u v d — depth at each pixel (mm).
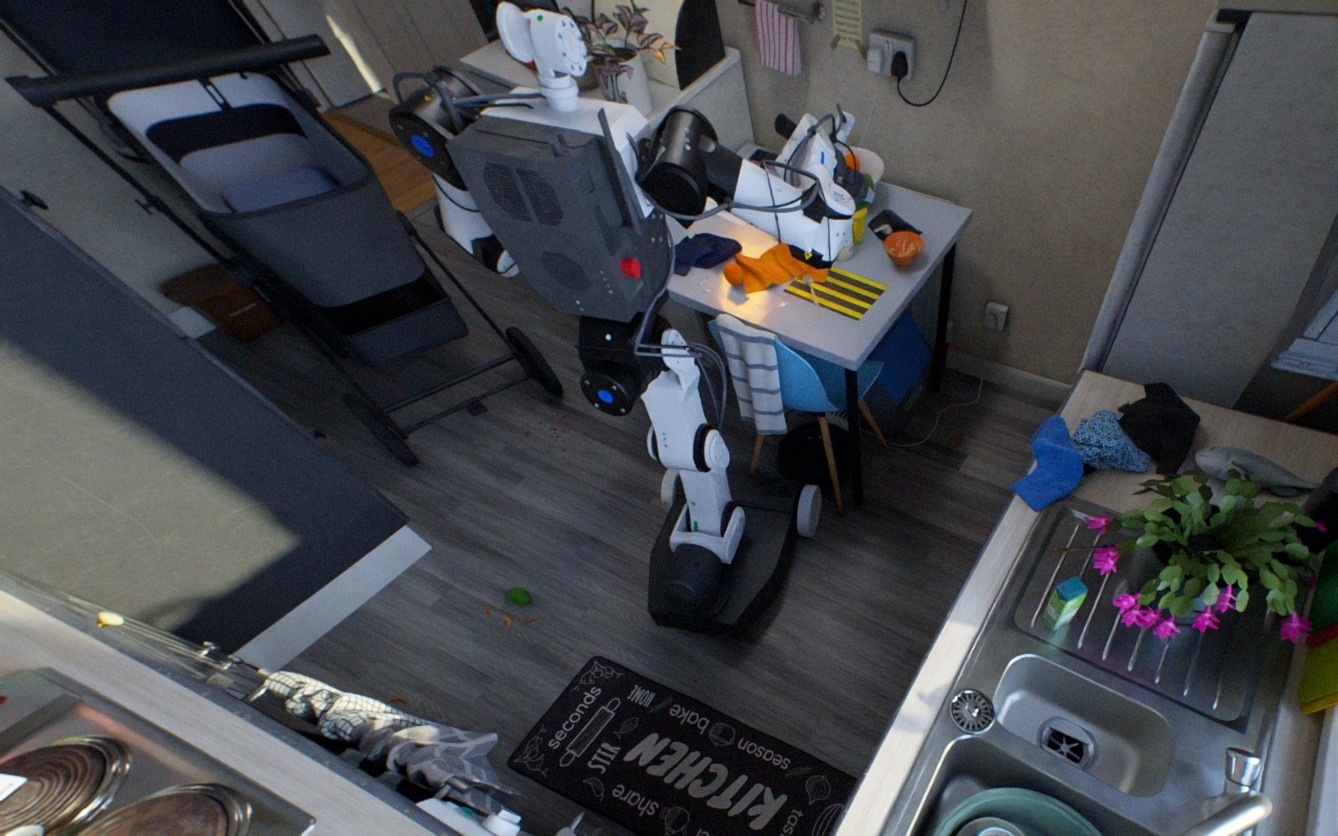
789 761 1965
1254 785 1034
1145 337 1538
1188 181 1285
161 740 1133
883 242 2153
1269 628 1178
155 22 2302
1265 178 1234
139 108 2362
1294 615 1027
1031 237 2325
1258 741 1071
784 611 2259
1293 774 1047
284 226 2071
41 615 1269
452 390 2898
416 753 1318
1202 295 1417
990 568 1263
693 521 2071
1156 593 1141
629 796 1932
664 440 1769
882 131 2326
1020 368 2751
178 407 1766
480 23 2939
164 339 1704
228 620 2038
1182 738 1074
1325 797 986
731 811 1899
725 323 1824
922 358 2624
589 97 2214
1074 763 1184
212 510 1898
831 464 2330
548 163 1090
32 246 1525
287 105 2454
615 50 2107
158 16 2297
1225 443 1416
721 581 2112
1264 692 1114
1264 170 1227
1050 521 1318
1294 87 1140
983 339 2734
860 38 2163
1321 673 1084
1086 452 1366
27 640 1244
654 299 1442
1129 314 1516
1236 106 1184
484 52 2345
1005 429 2706
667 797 1927
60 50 2240
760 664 2151
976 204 2337
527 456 2689
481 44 2801
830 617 2240
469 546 2450
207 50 2391
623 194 1186
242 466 1907
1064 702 1219
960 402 2803
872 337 1907
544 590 2337
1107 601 1220
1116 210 2139
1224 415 1460
